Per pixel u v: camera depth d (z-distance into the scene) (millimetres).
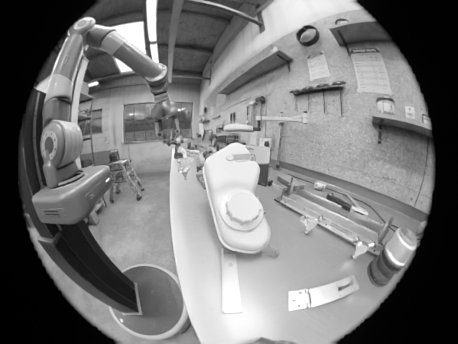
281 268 163
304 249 197
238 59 1287
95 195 180
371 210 234
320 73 456
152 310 232
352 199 335
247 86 1179
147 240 1014
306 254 181
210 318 74
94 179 190
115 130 2553
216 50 1945
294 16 367
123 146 2798
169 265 780
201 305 96
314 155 638
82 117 816
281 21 503
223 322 68
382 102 147
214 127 2276
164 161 3524
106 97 2092
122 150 2806
